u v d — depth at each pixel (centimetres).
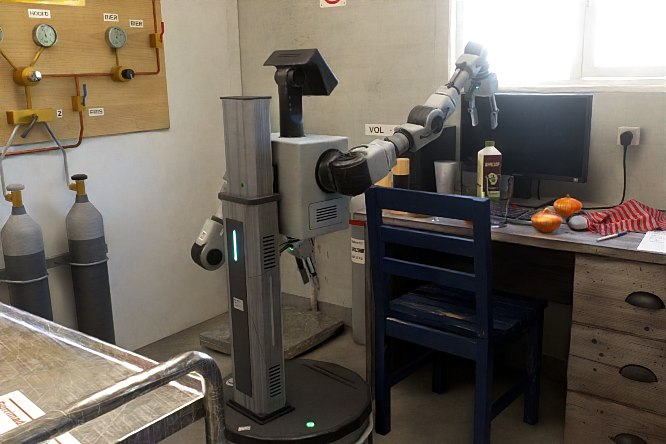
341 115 308.0
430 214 197.8
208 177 330.9
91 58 269.4
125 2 278.9
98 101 274.3
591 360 197.4
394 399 256.3
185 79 311.7
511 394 218.4
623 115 234.6
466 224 215.9
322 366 227.1
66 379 88.5
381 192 207.1
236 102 176.0
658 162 230.8
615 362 193.2
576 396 202.5
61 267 271.9
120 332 299.5
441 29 269.7
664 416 187.9
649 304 181.9
